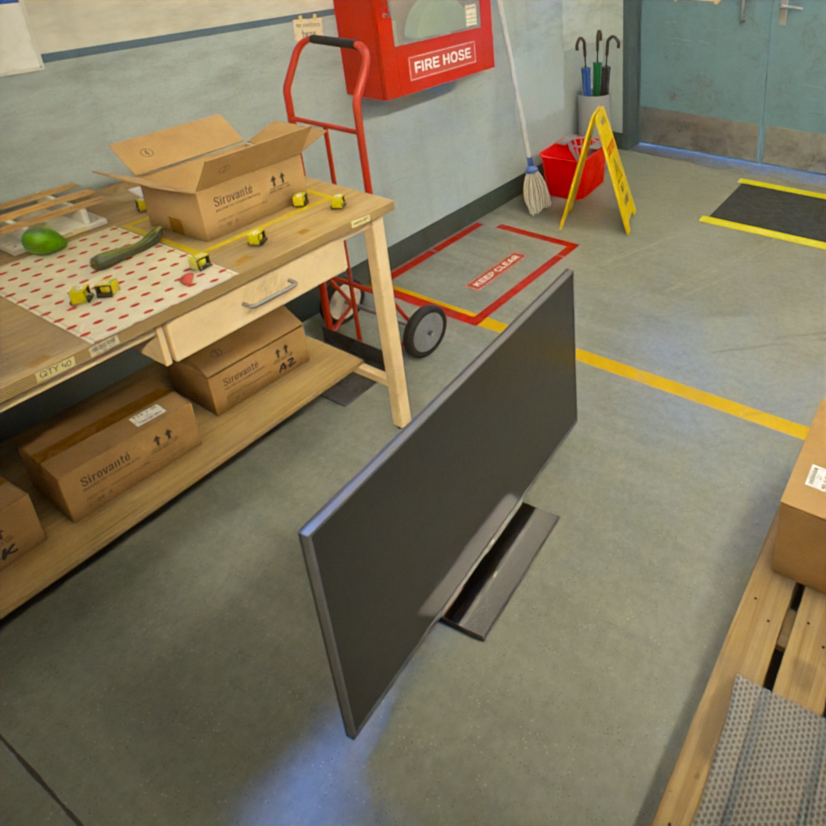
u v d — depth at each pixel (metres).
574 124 4.294
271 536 1.812
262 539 1.804
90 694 1.451
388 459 1.284
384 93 2.611
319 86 2.593
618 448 2.109
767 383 2.396
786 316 2.781
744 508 1.904
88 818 1.256
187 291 1.461
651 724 1.404
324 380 2.097
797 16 3.925
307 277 1.726
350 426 2.190
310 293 2.732
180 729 1.391
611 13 4.315
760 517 1.876
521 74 3.708
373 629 1.323
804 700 1.331
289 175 1.850
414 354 2.451
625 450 2.101
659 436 2.157
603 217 3.635
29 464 1.664
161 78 2.090
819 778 1.320
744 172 4.242
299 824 1.250
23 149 1.818
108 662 1.512
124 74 1.998
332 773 1.323
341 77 2.674
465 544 1.601
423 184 3.190
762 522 1.861
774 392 2.352
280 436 2.148
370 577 1.289
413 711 1.425
